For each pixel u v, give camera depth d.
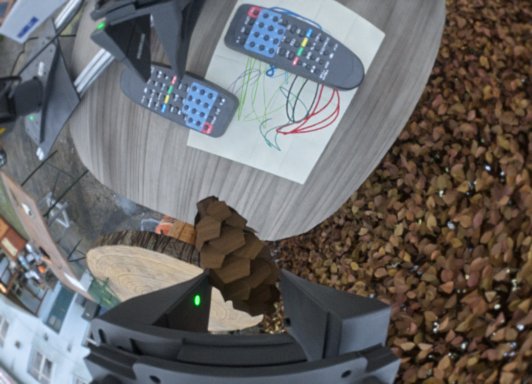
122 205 1.523
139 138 0.226
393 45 0.164
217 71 0.187
